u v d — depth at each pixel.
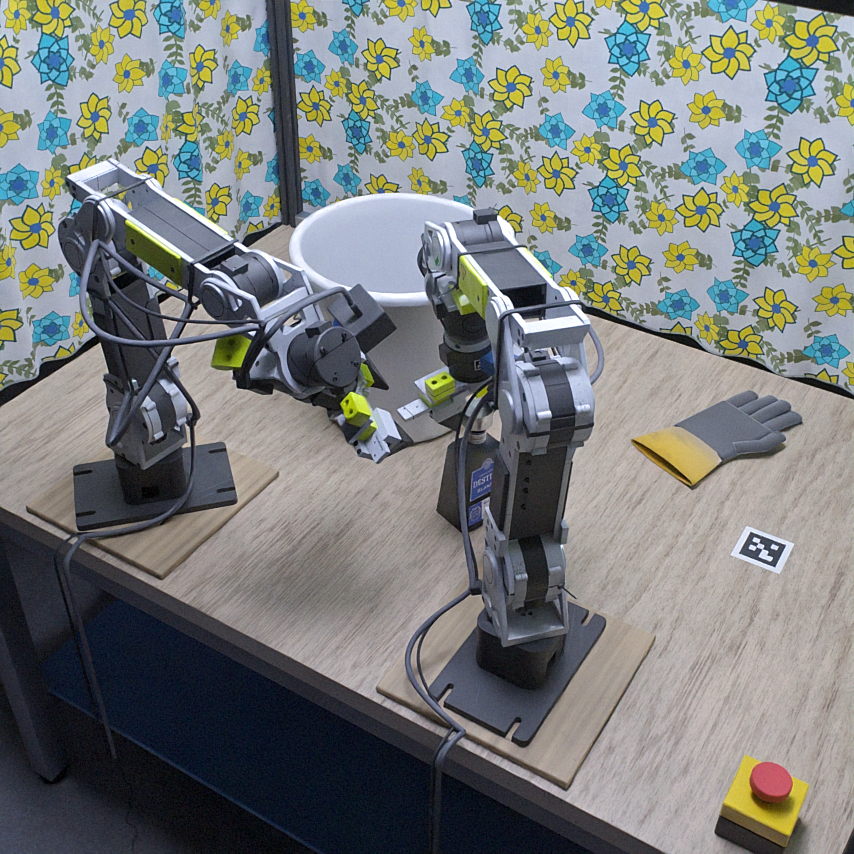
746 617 1.364
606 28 1.637
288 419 1.660
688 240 1.751
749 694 1.271
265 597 1.377
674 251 1.769
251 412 1.672
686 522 1.497
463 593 1.257
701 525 1.493
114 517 1.456
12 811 1.978
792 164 1.601
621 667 1.286
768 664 1.306
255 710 1.872
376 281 1.701
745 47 1.550
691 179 1.689
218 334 1.092
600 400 1.711
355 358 1.135
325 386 1.120
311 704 1.884
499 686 1.249
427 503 1.518
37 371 1.734
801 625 1.355
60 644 2.281
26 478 1.545
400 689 1.256
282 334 1.130
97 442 1.610
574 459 1.598
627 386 1.741
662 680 1.285
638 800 1.160
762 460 1.603
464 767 1.247
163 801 1.999
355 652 1.310
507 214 1.923
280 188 2.092
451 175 1.940
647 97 1.663
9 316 1.654
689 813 1.149
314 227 1.578
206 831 1.954
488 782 1.237
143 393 1.162
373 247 1.669
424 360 1.506
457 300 1.213
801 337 1.722
